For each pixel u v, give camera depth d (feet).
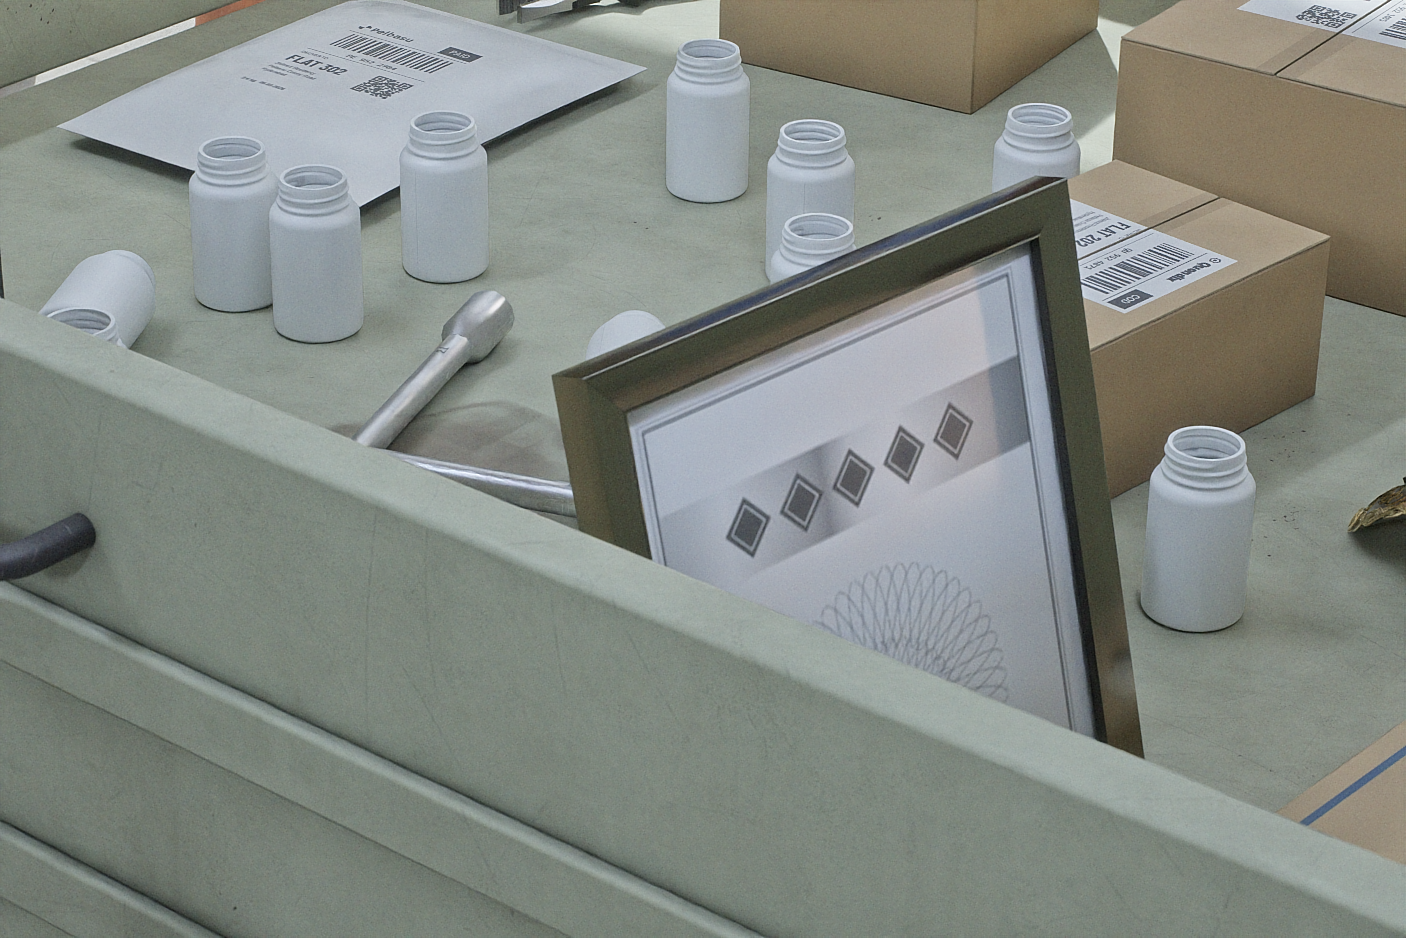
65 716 3.997
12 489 3.906
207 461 3.673
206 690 3.775
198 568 3.747
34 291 6.435
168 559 3.774
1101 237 5.978
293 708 3.729
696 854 3.414
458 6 7.756
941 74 7.237
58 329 3.850
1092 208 6.085
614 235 6.689
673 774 3.394
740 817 3.357
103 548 3.840
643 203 6.823
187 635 3.800
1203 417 5.899
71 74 7.372
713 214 6.782
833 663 3.252
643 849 3.460
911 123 7.198
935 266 4.121
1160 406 5.795
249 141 6.344
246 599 3.714
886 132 7.154
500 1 7.636
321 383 6.122
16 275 6.495
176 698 3.810
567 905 3.523
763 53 7.439
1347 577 5.571
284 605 3.677
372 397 6.078
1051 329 4.275
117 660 3.853
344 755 3.666
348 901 3.788
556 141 7.090
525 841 3.531
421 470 3.574
